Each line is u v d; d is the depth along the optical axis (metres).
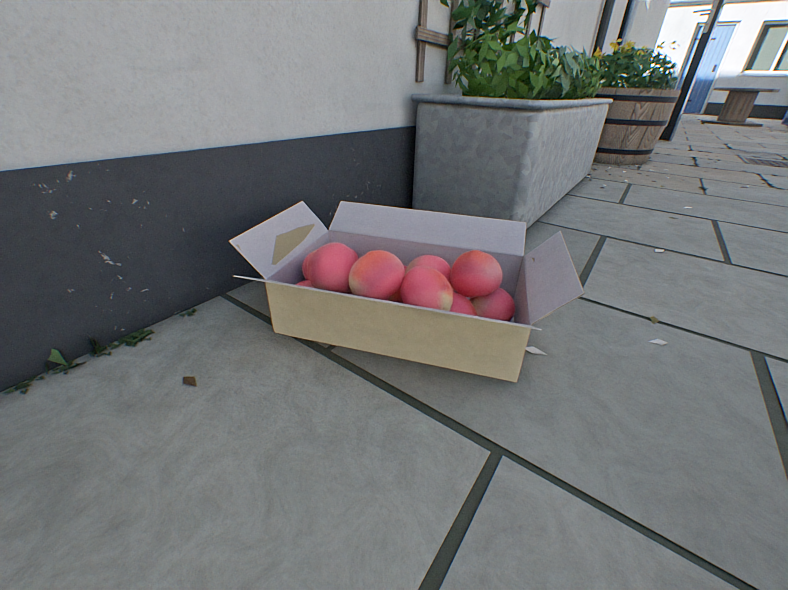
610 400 0.502
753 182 1.873
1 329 0.460
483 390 0.510
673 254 0.978
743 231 1.170
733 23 8.322
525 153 0.890
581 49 2.482
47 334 0.500
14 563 0.312
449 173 1.029
